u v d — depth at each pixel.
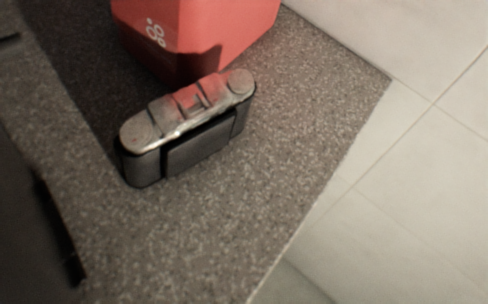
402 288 0.761
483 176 0.488
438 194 0.557
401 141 0.551
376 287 0.830
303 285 1.043
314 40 0.517
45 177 0.323
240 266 0.310
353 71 0.493
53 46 0.422
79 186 0.326
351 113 0.446
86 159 0.344
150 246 0.305
